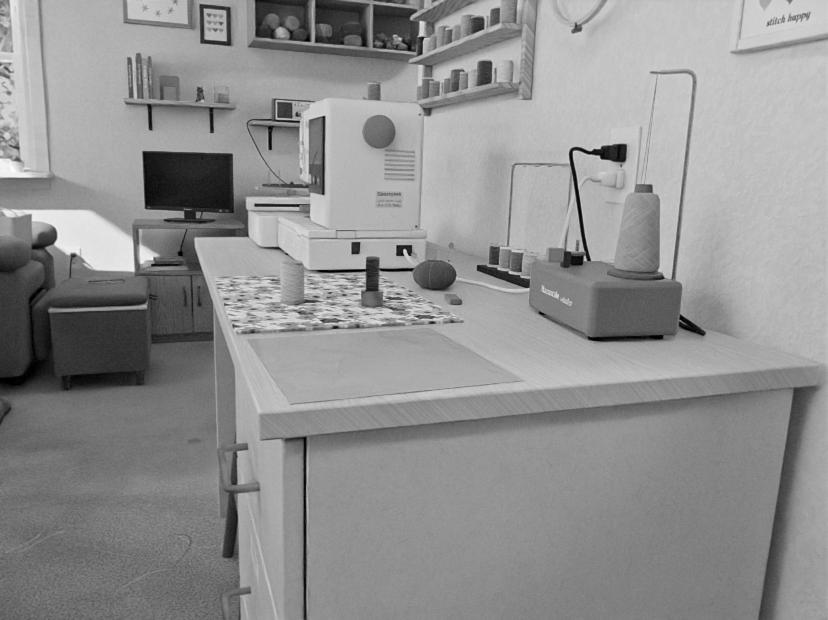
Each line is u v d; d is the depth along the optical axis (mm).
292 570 577
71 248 3701
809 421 753
